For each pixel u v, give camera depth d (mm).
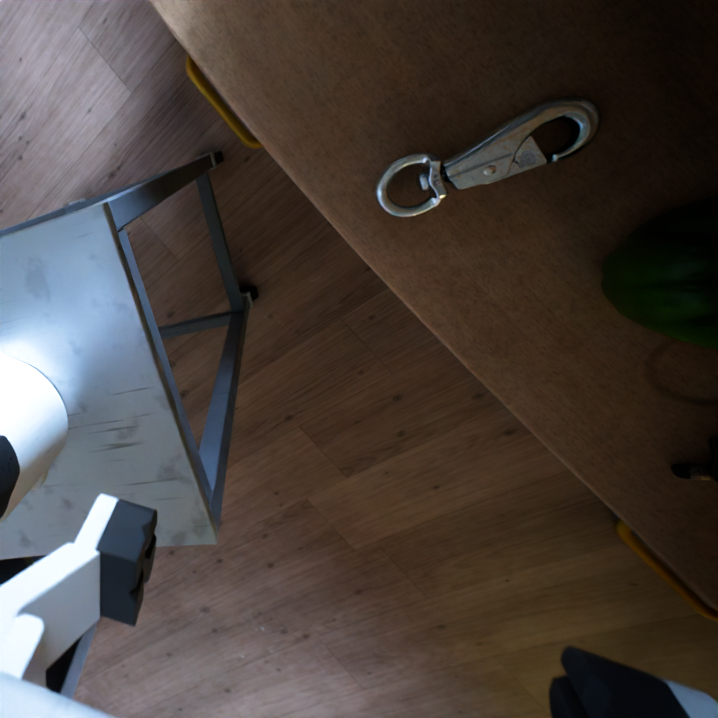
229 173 1248
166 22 390
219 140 1230
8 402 495
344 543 1515
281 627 1682
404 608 1530
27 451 489
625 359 387
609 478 417
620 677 95
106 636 1929
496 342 403
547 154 350
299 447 1451
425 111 366
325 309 1297
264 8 371
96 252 471
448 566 1448
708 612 533
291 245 1266
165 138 1263
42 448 514
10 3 1265
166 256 1365
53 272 492
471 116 361
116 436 538
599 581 1353
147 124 1264
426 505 1405
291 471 1484
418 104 365
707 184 347
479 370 413
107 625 1910
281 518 1548
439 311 406
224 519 1609
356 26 360
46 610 102
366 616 1576
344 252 1239
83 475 569
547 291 384
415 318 1249
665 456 403
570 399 405
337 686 1692
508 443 1294
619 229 363
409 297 408
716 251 291
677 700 93
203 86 488
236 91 391
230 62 386
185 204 1303
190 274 1364
